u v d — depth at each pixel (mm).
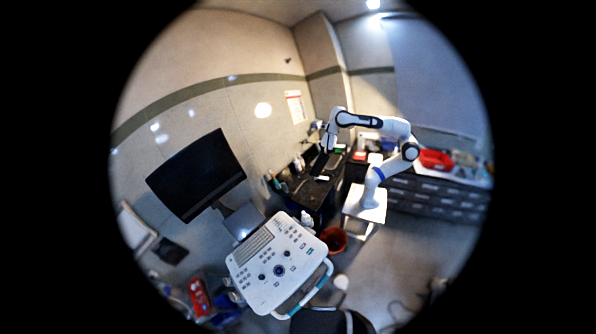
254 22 368
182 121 348
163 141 267
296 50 892
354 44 720
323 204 1332
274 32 574
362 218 682
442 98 365
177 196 244
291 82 978
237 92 593
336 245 992
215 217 590
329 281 652
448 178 374
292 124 1127
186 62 211
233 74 516
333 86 1031
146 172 179
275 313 138
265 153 922
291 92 1013
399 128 339
